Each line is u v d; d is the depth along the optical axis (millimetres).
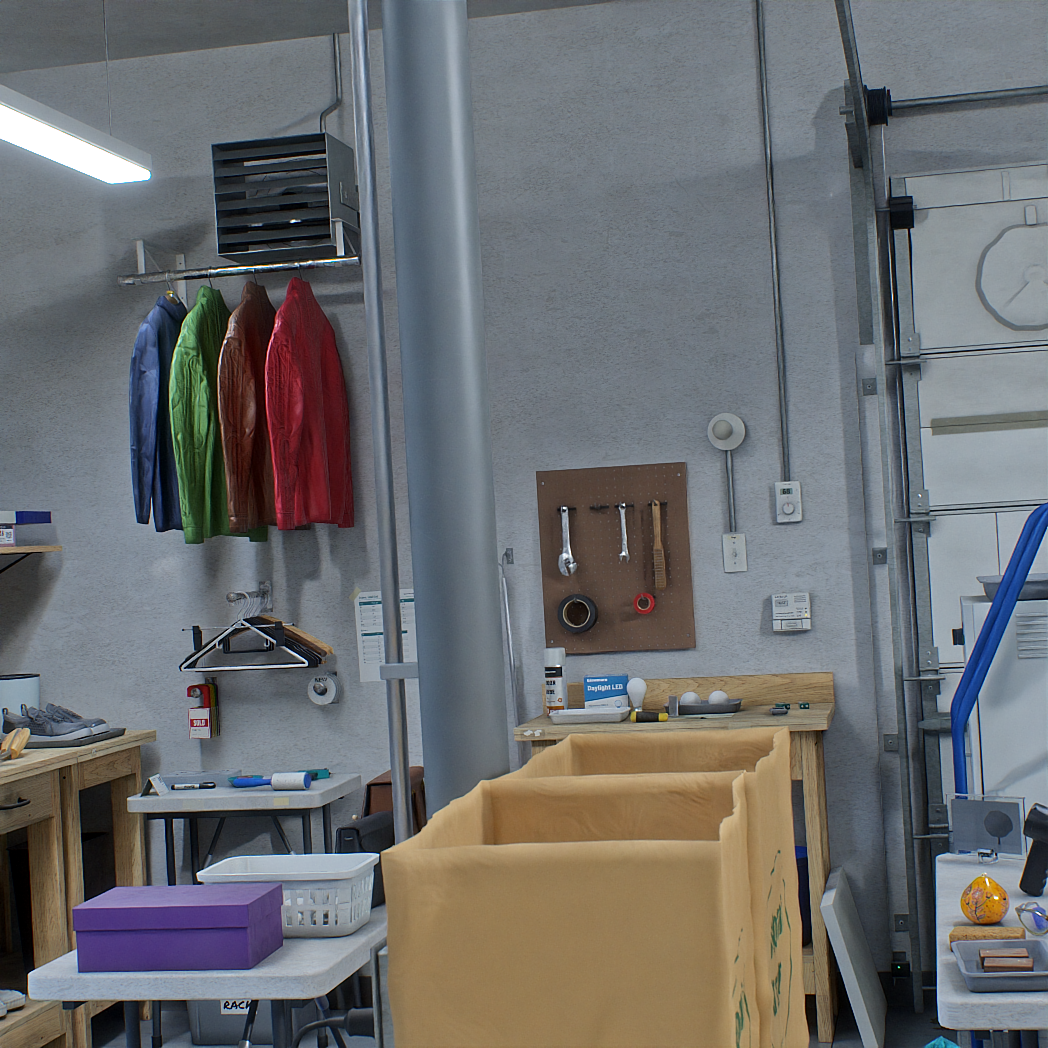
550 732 5363
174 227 6075
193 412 5442
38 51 5968
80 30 5762
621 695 5608
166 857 5682
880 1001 5417
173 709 6068
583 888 1124
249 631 6016
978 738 4427
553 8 5817
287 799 5476
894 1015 5489
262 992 3118
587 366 5795
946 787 5520
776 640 5672
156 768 6079
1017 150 5535
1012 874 3608
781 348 5656
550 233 5821
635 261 5766
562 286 5813
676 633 5709
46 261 6166
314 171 5979
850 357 5631
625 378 5771
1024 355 5479
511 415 5844
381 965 1744
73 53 6014
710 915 1100
